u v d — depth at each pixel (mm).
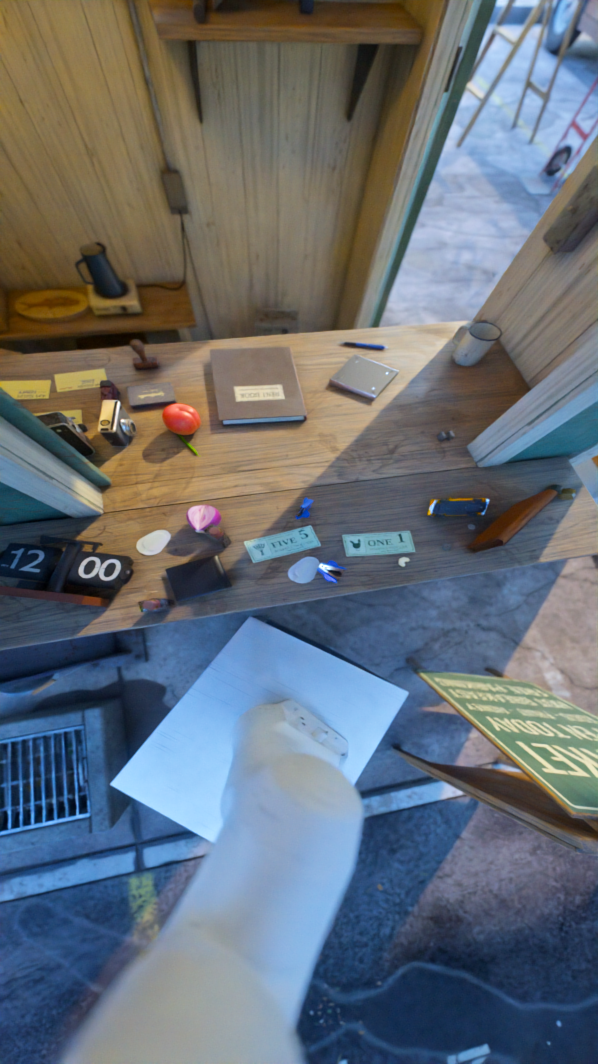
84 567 577
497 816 1297
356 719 592
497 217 2657
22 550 582
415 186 1351
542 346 790
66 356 803
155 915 1149
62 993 1074
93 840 1210
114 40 915
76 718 1191
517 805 708
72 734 1227
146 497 687
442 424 791
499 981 1137
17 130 1044
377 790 1307
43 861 1183
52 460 534
